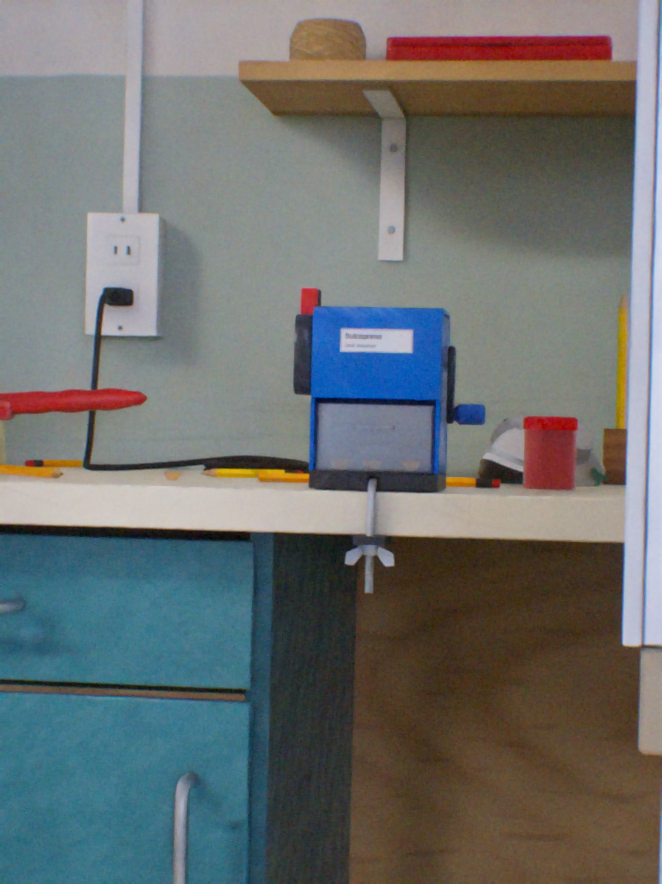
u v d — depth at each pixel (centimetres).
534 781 196.4
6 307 206.5
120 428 205.0
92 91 205.4
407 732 198.0
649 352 66.9
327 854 182.1
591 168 198.9
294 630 159.1
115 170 205.1
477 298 200.3
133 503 143.5
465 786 197.3
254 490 142.4
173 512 143.1
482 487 159.1
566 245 199.2
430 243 200.9
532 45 181.4
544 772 196.3
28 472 158.7
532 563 196.4
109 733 147.7
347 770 195.0
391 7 201.4
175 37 204.3
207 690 149.6
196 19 204.0
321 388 142.1
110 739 147.7
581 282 199.0
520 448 173.6
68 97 205.7
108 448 205.2
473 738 197.2
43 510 144.4
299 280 202.6
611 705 195.4
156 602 147.3
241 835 146.5
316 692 172.3
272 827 150.8
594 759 195.6
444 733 197.5
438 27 200.8
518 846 196.6
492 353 200.1
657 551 66.7
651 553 66.8
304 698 165.4
